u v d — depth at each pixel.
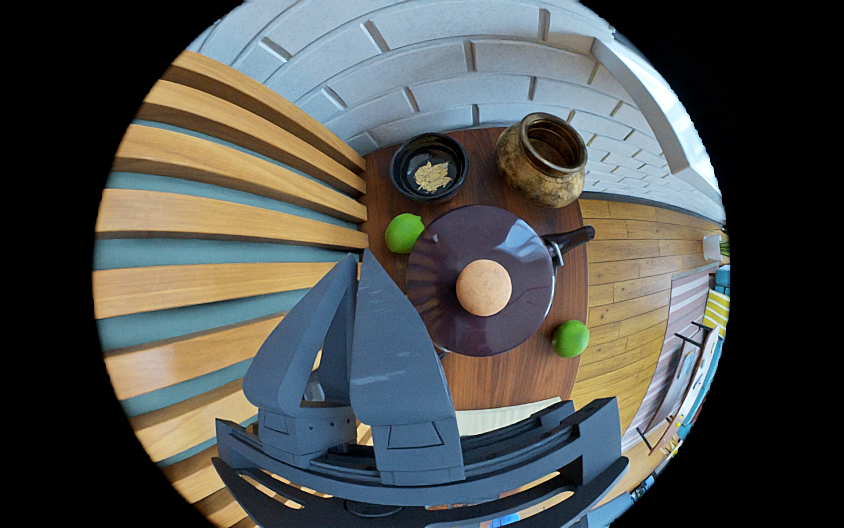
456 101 0.234
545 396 0.257
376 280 0.064
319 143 0.229
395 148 0.331
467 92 0.207
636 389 0.427
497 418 0.276
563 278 0.249
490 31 0.071
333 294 0.071
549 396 0.254
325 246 0.262
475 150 0.282
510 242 0.145
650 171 0.183
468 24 0.067
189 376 0.053
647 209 0.421
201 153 0.062
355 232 0.315
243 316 0.138
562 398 0.243
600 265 0.608
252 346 0.123
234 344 0.105
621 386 0.503
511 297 0.145
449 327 0.166
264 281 0.148
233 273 0.114
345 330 0.076
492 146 0.271
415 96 0.223
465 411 0.307
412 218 0.273
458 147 0.243
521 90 0.174
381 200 0.345
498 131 0.264
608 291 0.592
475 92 0.205
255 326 0.131
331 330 0.077
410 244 0.279
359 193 0.343
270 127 0.129
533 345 0.269
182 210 0.059
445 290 0.164
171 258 0.062
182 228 0.062
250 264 0.133
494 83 0.175
